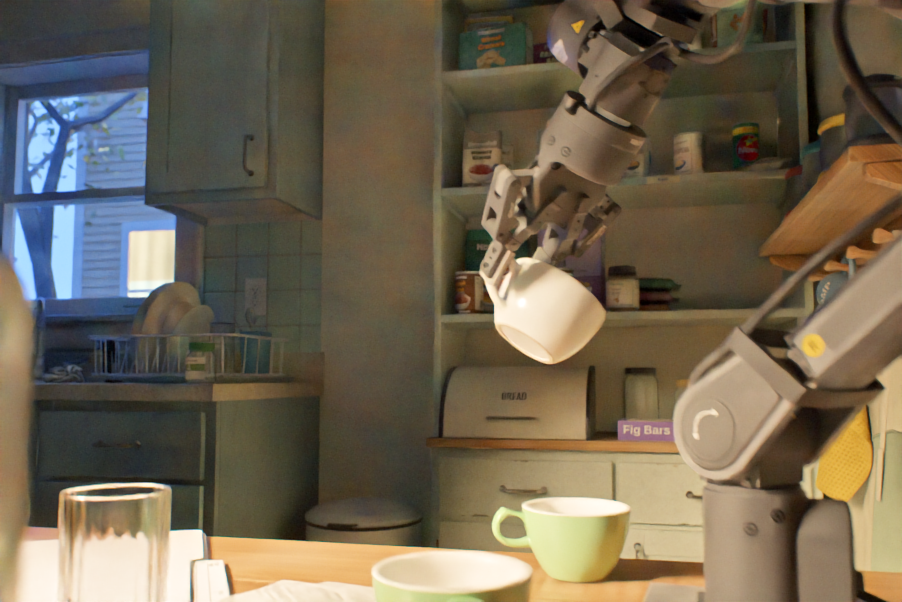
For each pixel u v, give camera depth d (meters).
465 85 2.034
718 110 2.098
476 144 2.007
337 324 2.331
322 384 2.316
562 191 0.641
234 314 2.408
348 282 2.333
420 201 2.299
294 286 2.369
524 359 2.170
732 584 0.483
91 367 2.491
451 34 2.107
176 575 0.666
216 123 2.115
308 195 2.271
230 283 2.419
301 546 0.810
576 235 0.683
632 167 1.887
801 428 0.493
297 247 2.376
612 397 2.108
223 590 0.627
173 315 2.092
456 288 1.989
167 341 1.955
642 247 2.118
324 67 2.402
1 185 2.811
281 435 2.076
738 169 1.845
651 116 2.138
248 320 2.210
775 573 0.474
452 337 2.060
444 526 1.861
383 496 2.261
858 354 0.435
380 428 2.277
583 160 0.615
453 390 1.916
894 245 0.418
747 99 2.083
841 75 1.597
